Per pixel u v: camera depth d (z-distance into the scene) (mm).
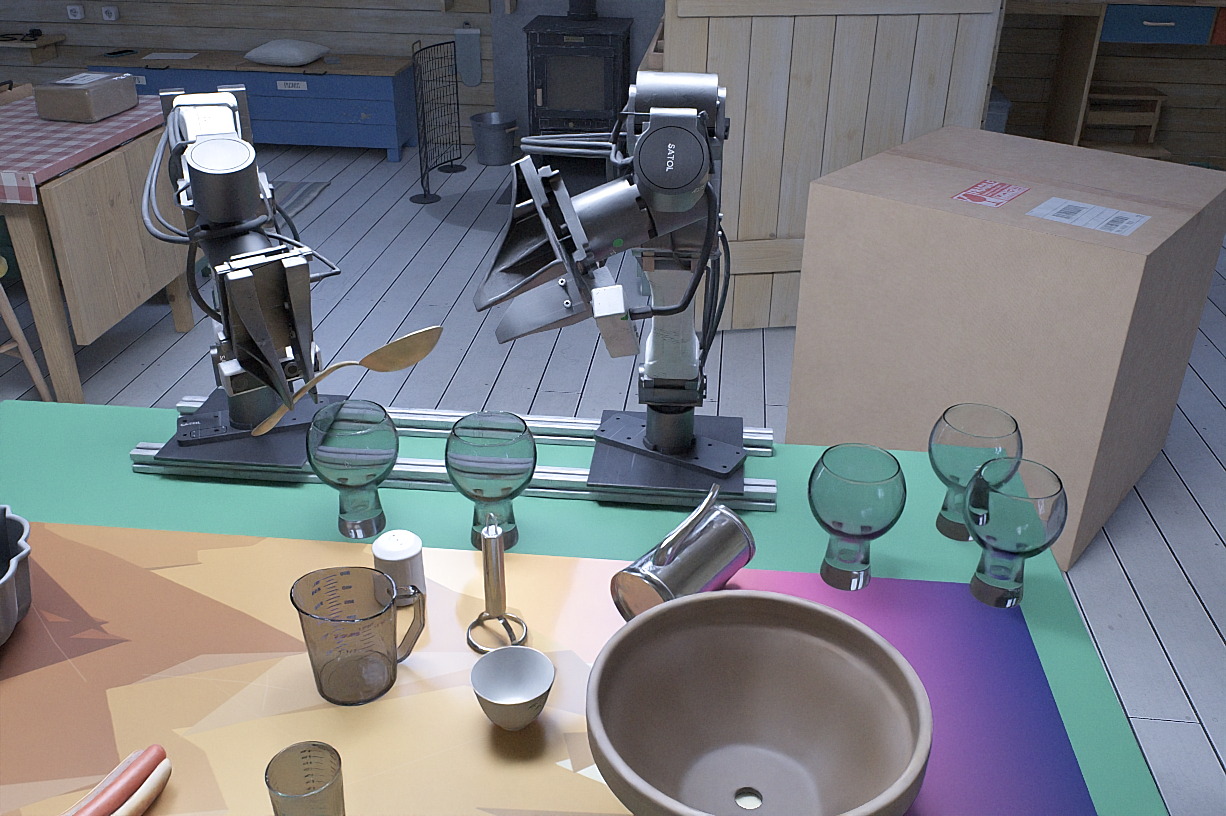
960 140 2918
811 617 1004
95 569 1245
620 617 1181
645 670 983
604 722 908
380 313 3761
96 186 2798
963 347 2451
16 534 1167
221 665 1105
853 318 2610
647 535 1321
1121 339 2218
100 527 1319
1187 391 3309
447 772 984
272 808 945
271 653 1122
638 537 1317
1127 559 2533
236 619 1170
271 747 1008
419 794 961
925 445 2607
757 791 960
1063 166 2701
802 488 1420
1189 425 3117
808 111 3339
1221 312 3865
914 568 1268
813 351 2719
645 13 5347
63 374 2937
